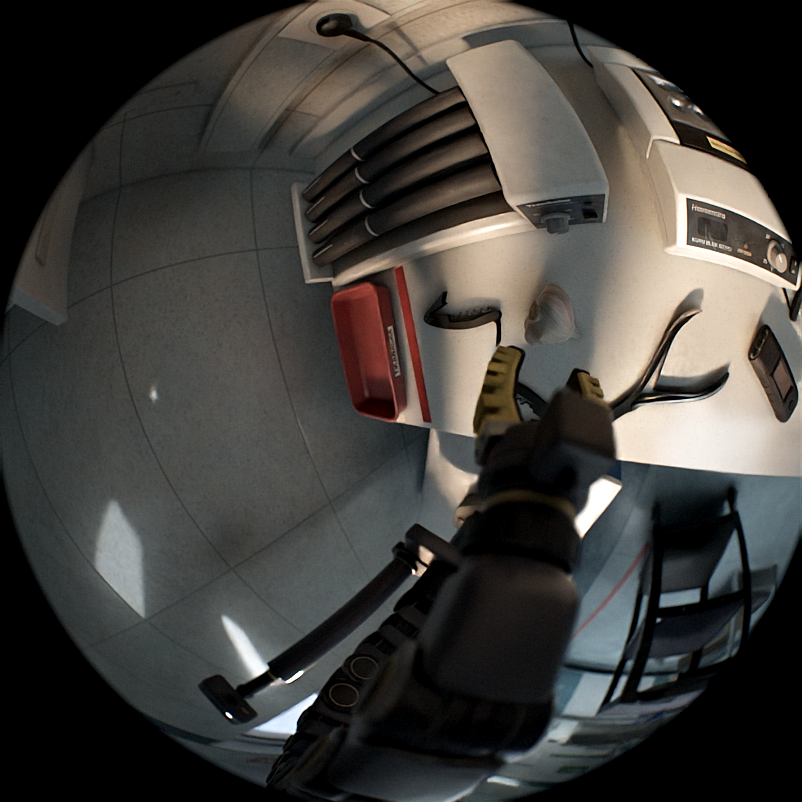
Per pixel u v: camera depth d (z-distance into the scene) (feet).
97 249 0.405
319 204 0.910
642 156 0.258
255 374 1.403
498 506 0.263
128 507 0.734
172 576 0.876
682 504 2.379
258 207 1.171
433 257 1.022
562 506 0.236
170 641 0.645
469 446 1.651
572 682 4.427
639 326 0.610
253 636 1.252
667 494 2.597
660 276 0.486
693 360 0.491
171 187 0.648
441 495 2.030
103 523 0.557
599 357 0.753
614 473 1.130
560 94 0.193
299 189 0.945
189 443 1.093
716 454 0.465
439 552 1.331
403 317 1.261
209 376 1.172
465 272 0.964
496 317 0.935
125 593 0.521
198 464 1.135
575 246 0.652
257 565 1.404
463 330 1.083
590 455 0.186
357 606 1.180
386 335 1.253
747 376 0.305
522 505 0.243
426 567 1.423
